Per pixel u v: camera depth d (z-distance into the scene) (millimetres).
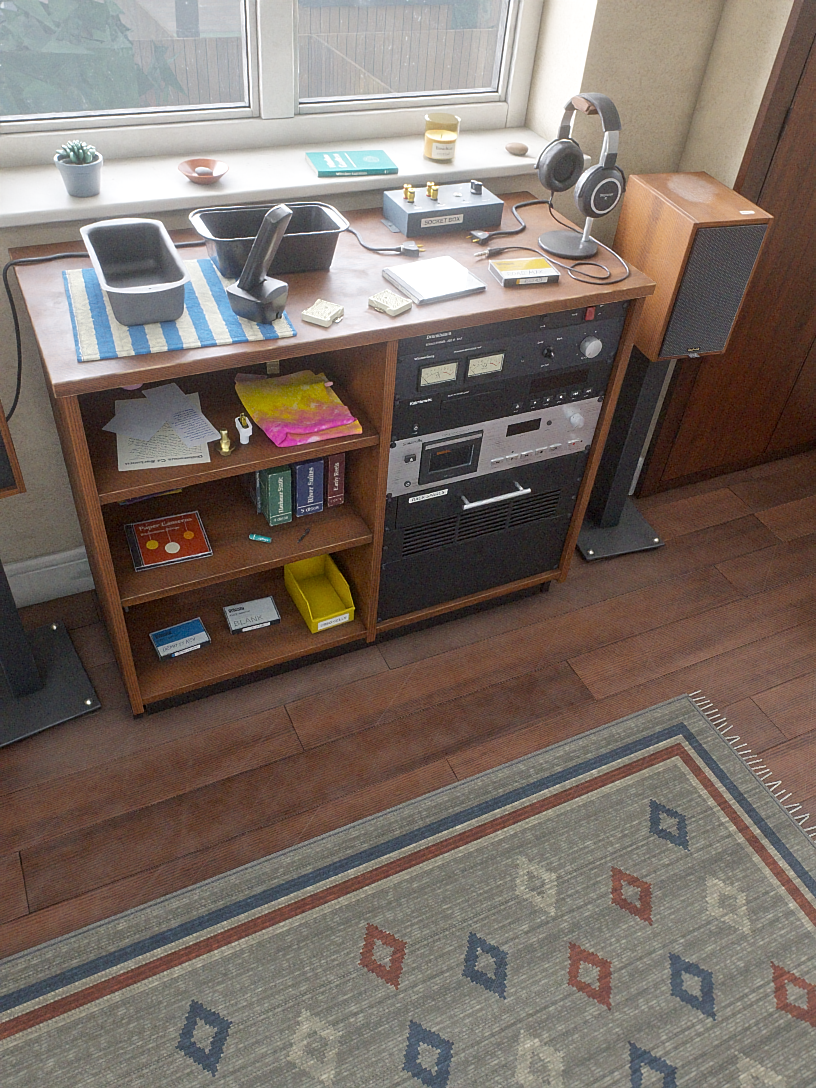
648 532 2367
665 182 1840
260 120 1751
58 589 2044
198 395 1591
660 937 1562
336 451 1529
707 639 2119
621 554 2326
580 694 1965
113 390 1589
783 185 1955
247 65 1699
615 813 1741
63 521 1946
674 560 2325
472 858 1647
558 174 1630
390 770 1781
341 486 1742
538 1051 1409
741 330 2219
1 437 1355
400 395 1521
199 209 1629
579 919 1575
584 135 1891
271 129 1770
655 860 1672
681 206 1744
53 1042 1366
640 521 2399
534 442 1756
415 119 1890
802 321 2305
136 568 1584
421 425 1590
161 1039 1381
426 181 1754
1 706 1798
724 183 1946
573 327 1598
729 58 1853
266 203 1678
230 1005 1425
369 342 1392
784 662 2083
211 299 1407
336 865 1616
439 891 1594
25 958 1455
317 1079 1356
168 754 1770
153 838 1634
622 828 1717
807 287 2224
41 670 1874
